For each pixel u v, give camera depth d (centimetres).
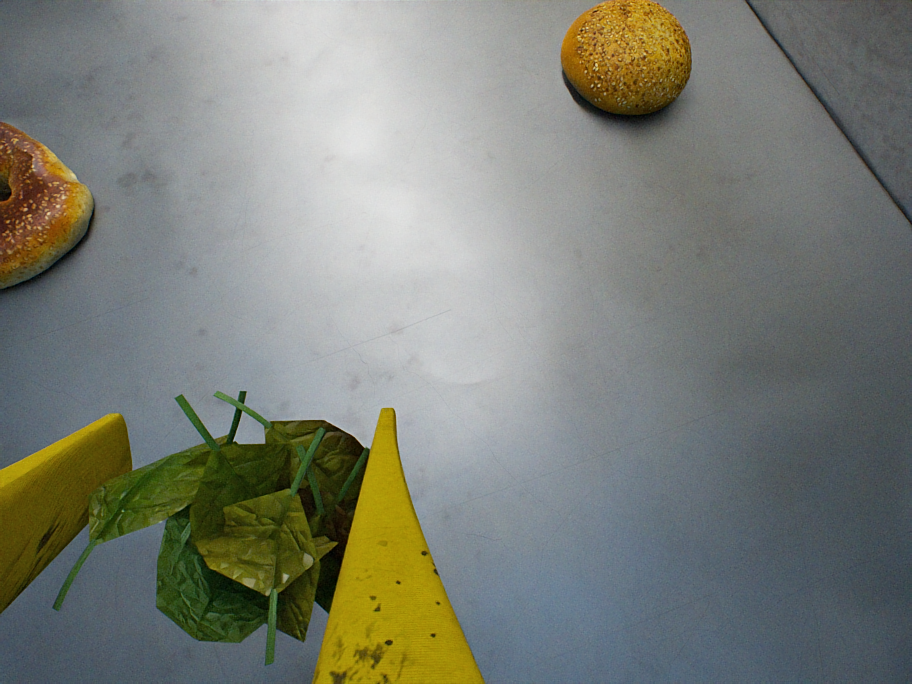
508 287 30.9
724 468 27.6
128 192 32.8
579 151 34.1
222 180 33.2
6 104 34.9
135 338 29.7
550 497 27.1
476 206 32.7
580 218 32.5
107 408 28.4
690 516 26.8
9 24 37.2
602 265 31.5
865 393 29.0
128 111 34.9
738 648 24.9
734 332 30.1
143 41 36.8
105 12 37.7
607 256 31.7
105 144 34.0
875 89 32.4
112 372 29.1
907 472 27.6
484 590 25.6
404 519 9.1
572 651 24.8
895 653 24.9
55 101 35.1
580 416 28.5
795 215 32.7
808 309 30.6
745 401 28.8
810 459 27.8
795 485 27.4
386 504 9.6
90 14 37.6
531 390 28.9
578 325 30.2
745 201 33.0
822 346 29.9
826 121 35.1
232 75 35.9
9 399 28.5
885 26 30.8
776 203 33.0
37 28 37.1
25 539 10.9
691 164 33.9
